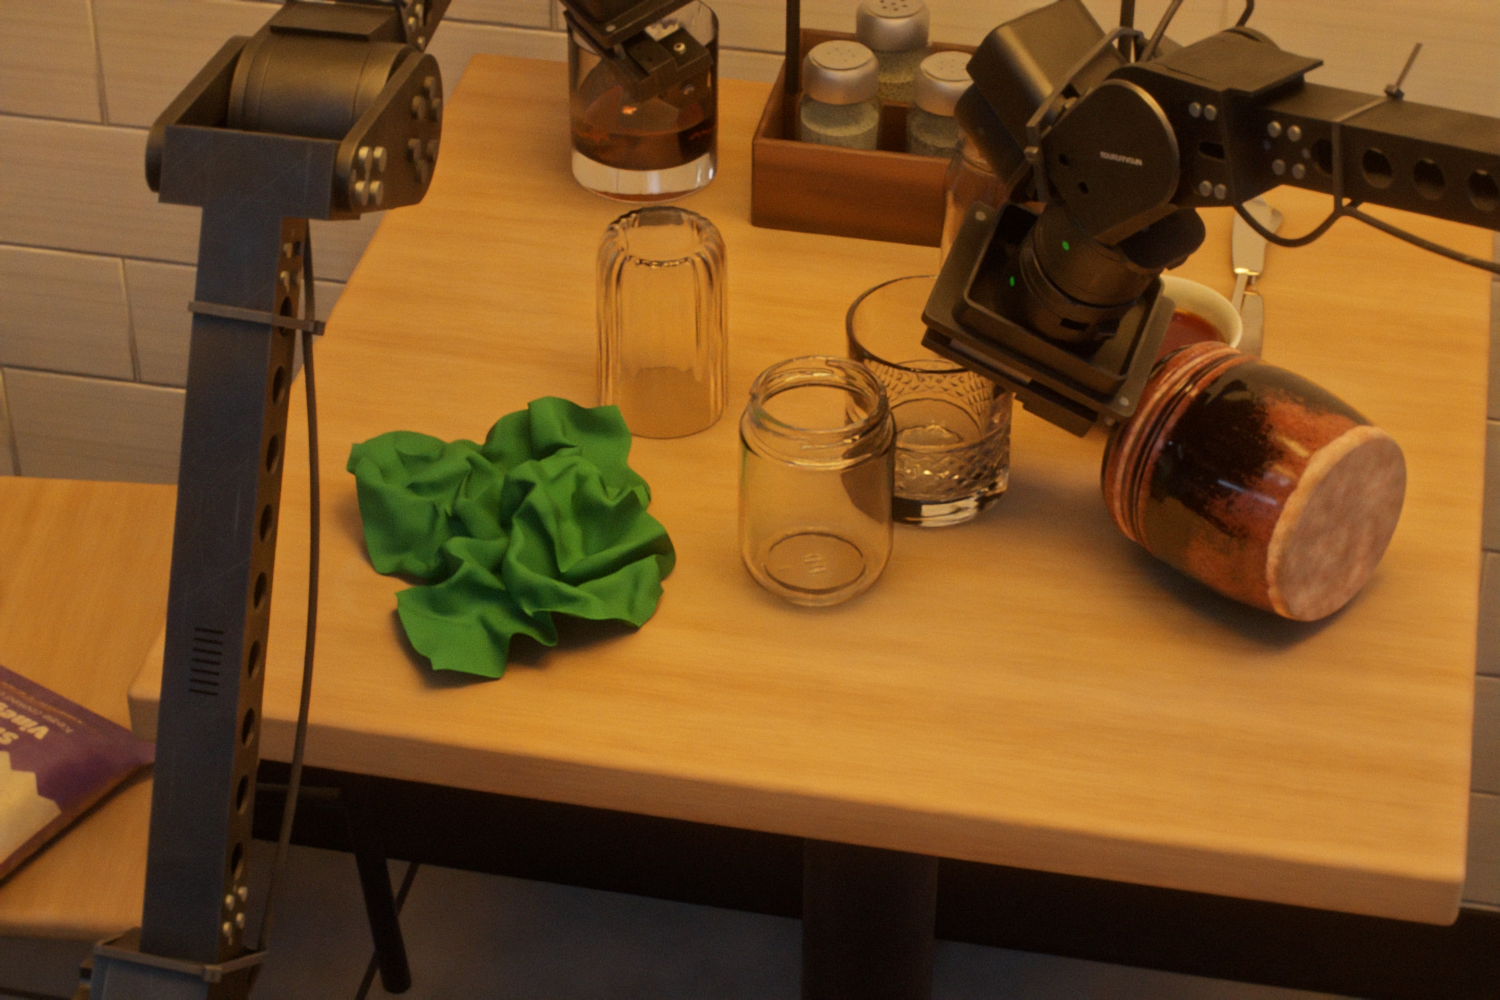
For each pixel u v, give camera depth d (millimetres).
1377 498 1509
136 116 2136
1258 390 1497
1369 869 1408
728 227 1804
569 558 1549
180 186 1261
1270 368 1517
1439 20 1909
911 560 1572
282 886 2469
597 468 1611
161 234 2190
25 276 2235
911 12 1805
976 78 1436
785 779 1449
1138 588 1556
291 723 1484
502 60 1949
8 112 2155
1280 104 1316
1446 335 1725
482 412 1666
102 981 1289
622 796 1470
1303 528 1471
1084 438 1651
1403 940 2337
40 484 2100
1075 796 1441
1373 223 1282
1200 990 2387
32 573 2027
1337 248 1791
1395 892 1413
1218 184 1333
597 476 1560
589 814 2422
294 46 1332
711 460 1635
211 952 1290
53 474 2337
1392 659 1515
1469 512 1604
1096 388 1497
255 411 1265
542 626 1528
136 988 1286
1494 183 1272
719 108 1906
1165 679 1503
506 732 1473
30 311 2252
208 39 2090
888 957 1873
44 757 1827
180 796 1285
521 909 2452
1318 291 1758
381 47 1332
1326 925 2343
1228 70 1327
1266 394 1495
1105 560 1573
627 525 1553
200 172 1259
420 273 1767
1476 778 2243
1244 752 1464
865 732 1474
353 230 2157
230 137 1255
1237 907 2349
